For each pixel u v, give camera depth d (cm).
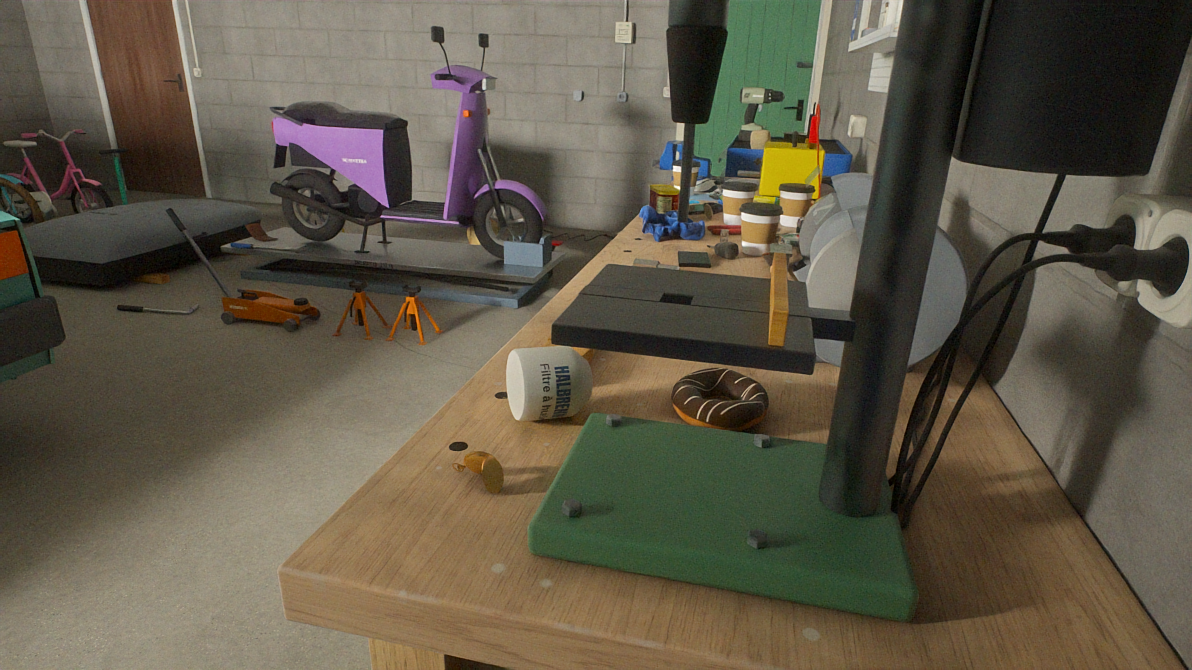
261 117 609.5
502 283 423.9
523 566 51.8
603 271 59.7
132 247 382.7
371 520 56.4
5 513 197.1
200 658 151.9
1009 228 86.7
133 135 645.9
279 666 150.6
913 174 44.4
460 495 60.1
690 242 153.8
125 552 183.4
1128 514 53.8
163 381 280.4
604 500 54.9
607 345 46.7
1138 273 44.7
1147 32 36.8
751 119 303.8
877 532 52.2
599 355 90.8
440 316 364.3
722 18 44.9
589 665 47.0
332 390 277.9
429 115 574.1
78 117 652.5
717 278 58.9
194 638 157.0
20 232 206.9
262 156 622.7
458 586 49.6
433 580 50.1
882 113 198.8
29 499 203.6
